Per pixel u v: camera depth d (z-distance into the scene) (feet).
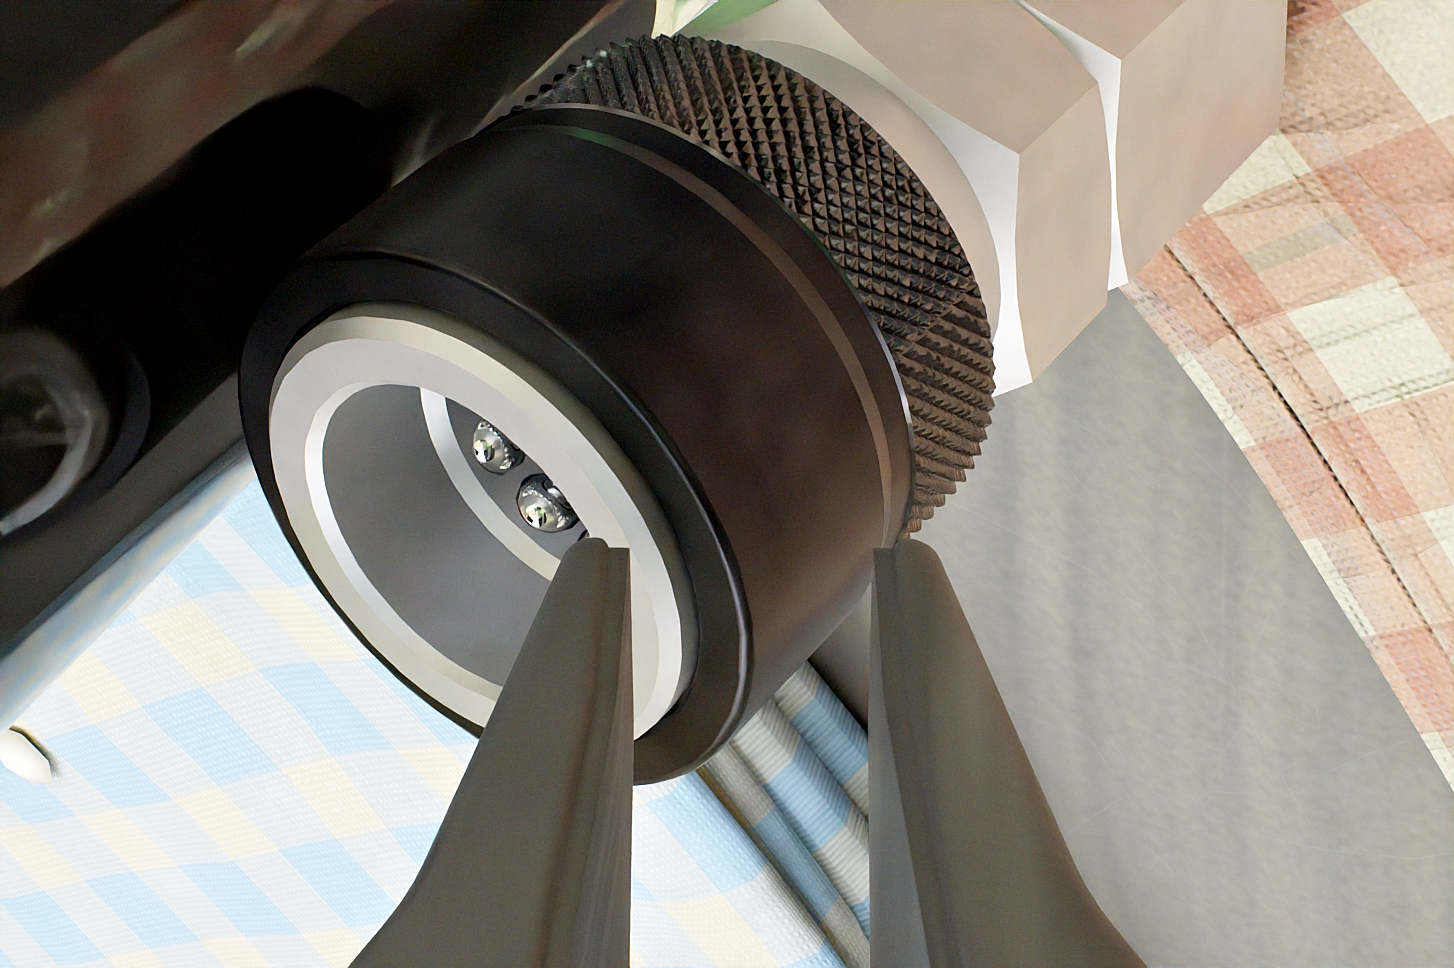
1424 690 0.802
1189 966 0.960
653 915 0.929
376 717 0.941
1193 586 0.833
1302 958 0.924
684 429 0.487
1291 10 0.673
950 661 0.408
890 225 0.534
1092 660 0.880
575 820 0.377
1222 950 0.944
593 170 0.514
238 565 0.915
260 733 0.998
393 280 0.503
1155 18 0.606
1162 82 0.615
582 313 0.488
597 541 0.437
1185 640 0.851
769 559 0.502
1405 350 0.724
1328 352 0.738
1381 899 0.883
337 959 1.087
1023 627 0.887
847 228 0.528
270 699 0.980
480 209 0.506
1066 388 0.806
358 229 0.513
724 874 0.887
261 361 0.542
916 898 0.365
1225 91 0.644
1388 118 0.680
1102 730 0.900
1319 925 0.908
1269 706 0.851
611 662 0.410
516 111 0.550
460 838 0.371
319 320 0.529
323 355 0.517
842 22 0.573
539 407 0.491
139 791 1.072
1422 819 0.849
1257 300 0.739
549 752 0.388
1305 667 0.831
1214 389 0.768
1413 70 0.667
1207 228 0.731
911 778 0.385
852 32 0.572
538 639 0.413
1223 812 0.896
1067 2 0.600
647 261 0.500
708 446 0.490
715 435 0.492
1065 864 0.367
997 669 0.907
